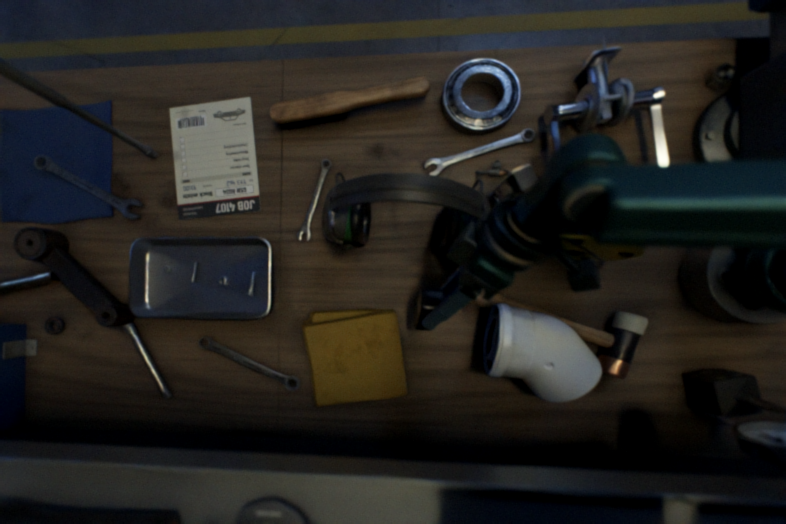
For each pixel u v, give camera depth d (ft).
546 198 0.820
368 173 1.773
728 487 0.748
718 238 0.613
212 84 1.852
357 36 4.802
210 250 1.788
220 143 1.838
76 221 1.904
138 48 5.073
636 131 1.667
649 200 0.606
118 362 1.869
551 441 1.675
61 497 0.890
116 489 0.878
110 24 5.118
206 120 1.847
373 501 0.823
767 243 0.595
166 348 1.847
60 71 1.928
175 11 5.036
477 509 0.803
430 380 1.728
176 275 1.801
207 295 1.785
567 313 1.679
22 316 1.921
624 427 1.648
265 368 1.775
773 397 1.596
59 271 1.807
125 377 1.864
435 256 1.737
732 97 1.580
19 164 1.932
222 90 1.847
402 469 0.811
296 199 1.802
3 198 1.935
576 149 0.751
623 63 1.678
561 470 0.813
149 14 5.069
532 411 1.684
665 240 0.646
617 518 0.777
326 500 0.832
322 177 1.773
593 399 1.662
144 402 1.852
